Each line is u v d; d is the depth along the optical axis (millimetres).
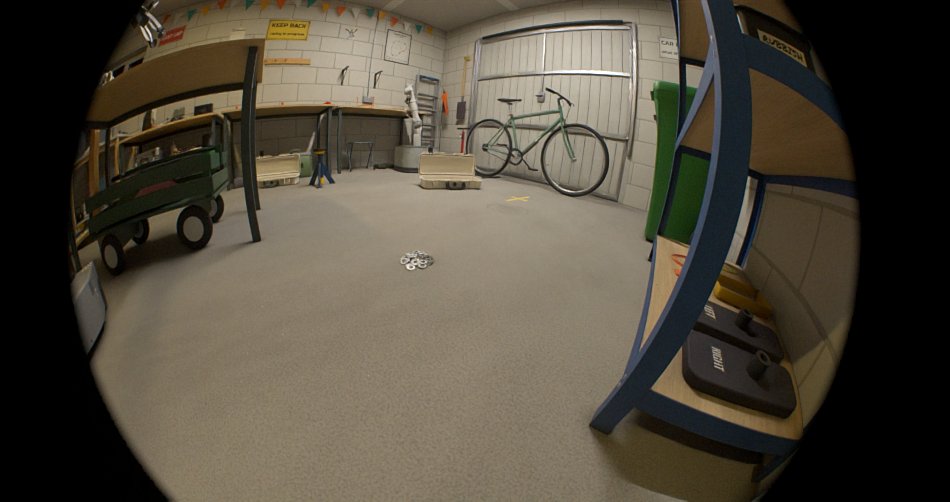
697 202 838
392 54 2767
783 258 248
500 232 1022
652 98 1017
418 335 437
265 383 257
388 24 2507
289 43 1763
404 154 2577
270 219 943
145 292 263
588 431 249
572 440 239
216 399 183
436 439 246
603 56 1861
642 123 1796
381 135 3170
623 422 250
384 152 3301
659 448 185
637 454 190
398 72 2959
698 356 201
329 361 341
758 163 344
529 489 177
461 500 165
